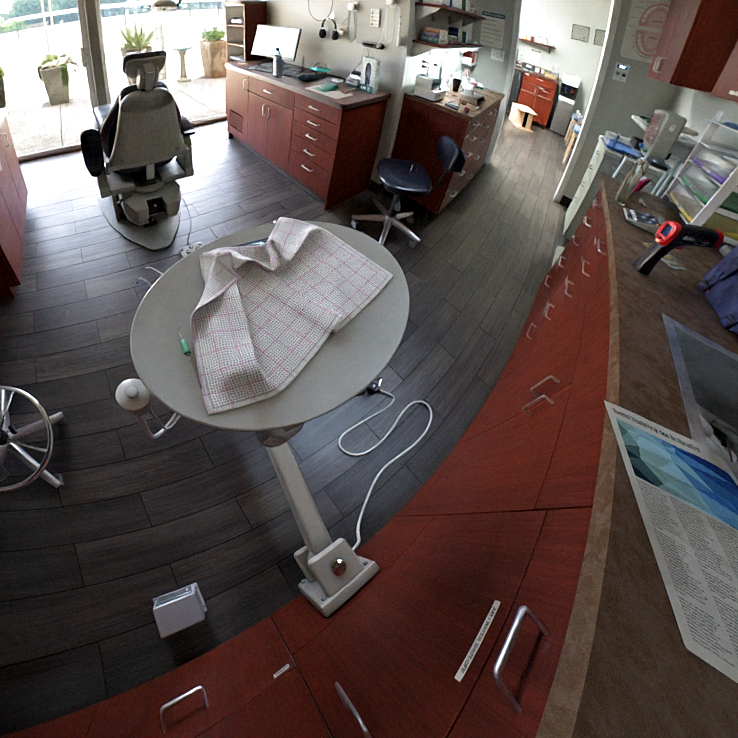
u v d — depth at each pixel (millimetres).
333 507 409
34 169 2975
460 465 279
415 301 1178
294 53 2513
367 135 1950
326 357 442
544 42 2451
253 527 410
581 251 458
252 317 563
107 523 446
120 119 1451
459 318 961
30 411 872
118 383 1050
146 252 1859
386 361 391
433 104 1595
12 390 821
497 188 1801
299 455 652
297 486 431
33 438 751
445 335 915
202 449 748
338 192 2044
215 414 376
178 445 771
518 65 2929
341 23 2180
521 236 1228
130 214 1751
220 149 3144
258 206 2212
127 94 1423
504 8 1674
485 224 1490
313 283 621
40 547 320
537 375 296
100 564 298
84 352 1198
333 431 709
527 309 758
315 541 255
